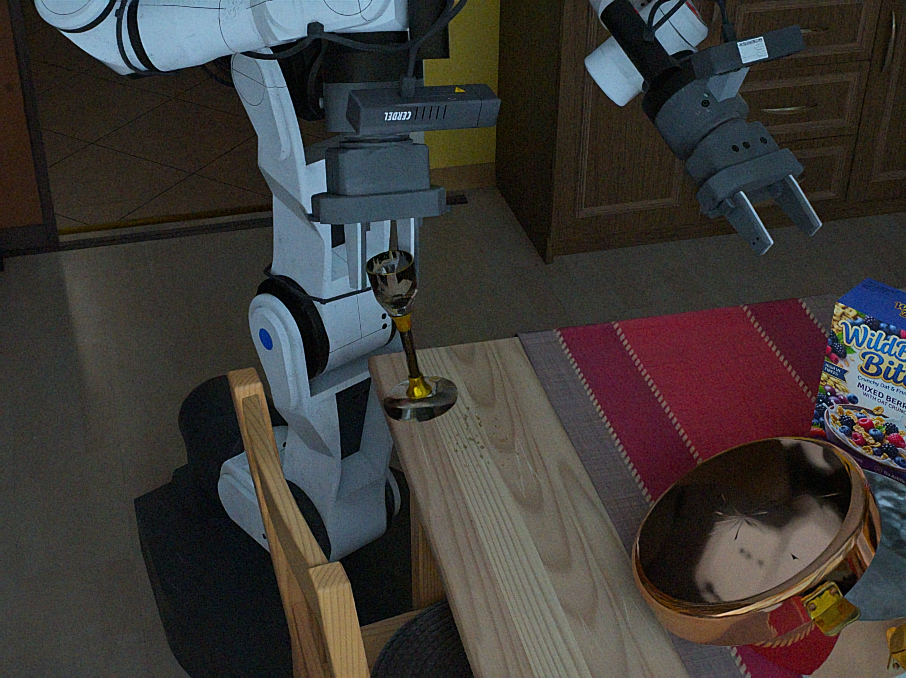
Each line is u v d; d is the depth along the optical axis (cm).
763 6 300.5
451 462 145.1
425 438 148.4
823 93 316.8
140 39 127.2
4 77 303.8
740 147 142.9
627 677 121.3
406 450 146.8
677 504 130.4
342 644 119.4
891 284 319.4
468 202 349.0
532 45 312.2
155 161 365.5
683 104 143.5
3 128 309.8
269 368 187.1
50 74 410.4
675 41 145.7
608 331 164.9
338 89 122.8
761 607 115.7
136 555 243.3
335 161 124.6
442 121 117.1
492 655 123.2
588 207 317.1
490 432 149.4
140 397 281.0
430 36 113.9
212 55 128.0
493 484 142.3
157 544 220.4
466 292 314.6
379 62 121.4
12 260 323.9
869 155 329.4
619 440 148.2
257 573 215.4
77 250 327.9
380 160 124.7
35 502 254.4
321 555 120.1
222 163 364.9
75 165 363.2
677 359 160.7
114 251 327.7
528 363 159.9
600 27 293.8
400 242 130.5
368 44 120.3
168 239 332.5
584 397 154.4
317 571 117.2
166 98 397.4
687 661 122.6
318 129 382.0
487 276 320.3
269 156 171.6
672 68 142.8
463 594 129.4
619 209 319.0
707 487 130.2
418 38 121.0
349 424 199.7
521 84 323.9
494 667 122.1
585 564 132.8
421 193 126.7
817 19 306.1
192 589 212.4
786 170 143.2
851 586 117.0
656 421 151.1
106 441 269.3
